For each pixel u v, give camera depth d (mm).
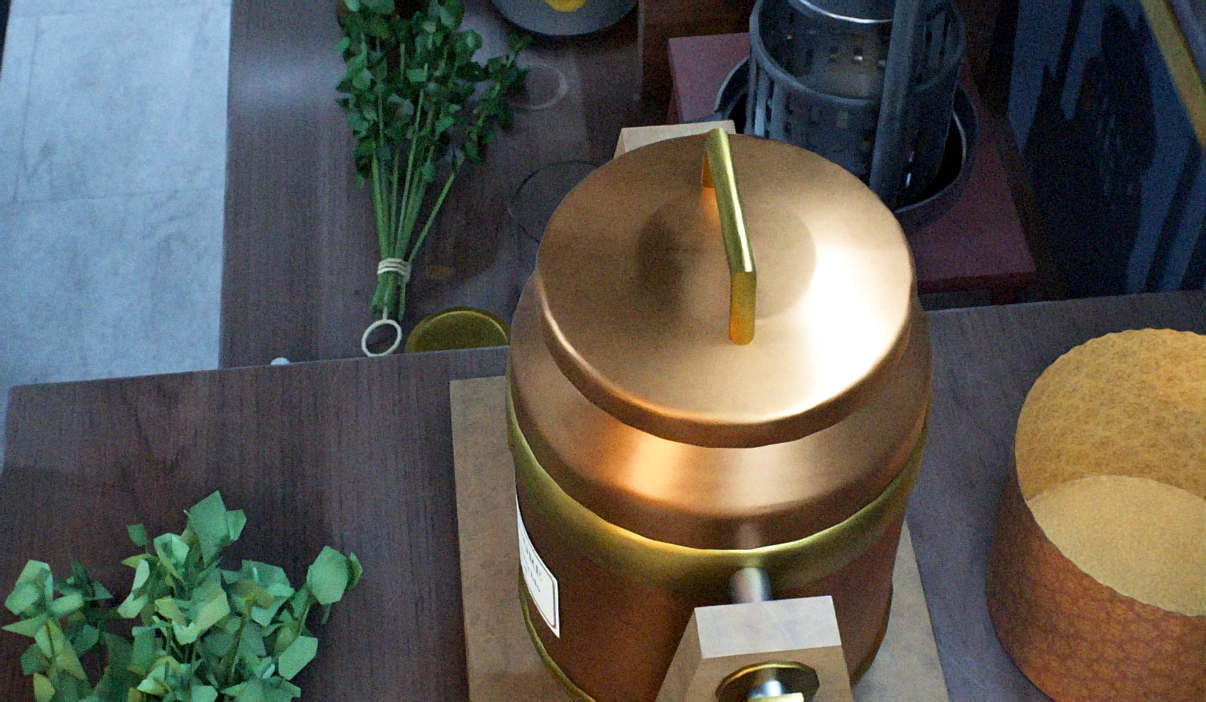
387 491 900
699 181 659
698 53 1173
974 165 1112
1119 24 1077
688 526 629
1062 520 888
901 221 1065
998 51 1324
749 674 608
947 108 1058
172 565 744
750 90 1075
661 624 678
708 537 632
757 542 635
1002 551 819
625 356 614
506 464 878
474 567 843
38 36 2444
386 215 1240
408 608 860
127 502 897
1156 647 762
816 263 634
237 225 1254
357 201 1267
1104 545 879
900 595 833
